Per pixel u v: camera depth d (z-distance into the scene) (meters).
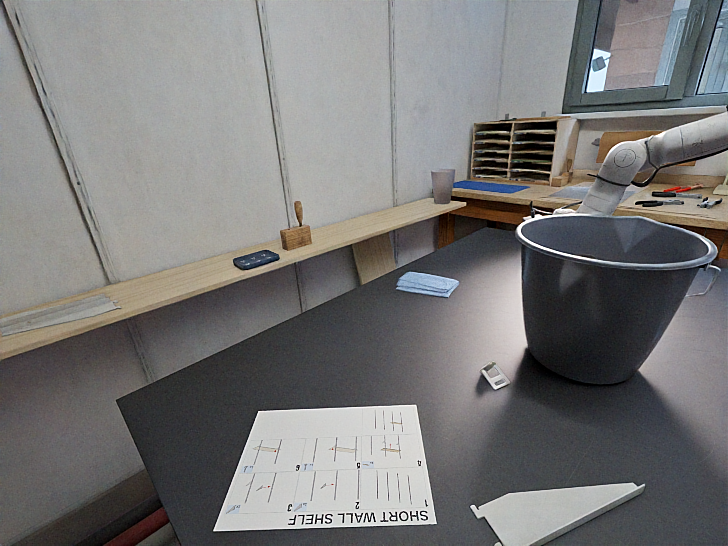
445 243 2.095
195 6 1.045
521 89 2.144
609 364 0.627
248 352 0.833
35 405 1.033
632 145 0.734
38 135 0.892
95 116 0.957
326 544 0.442
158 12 0.991
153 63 1.013
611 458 0.531
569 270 0.579
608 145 1.785
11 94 0.843
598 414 0.608
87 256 1.025
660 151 0.734
